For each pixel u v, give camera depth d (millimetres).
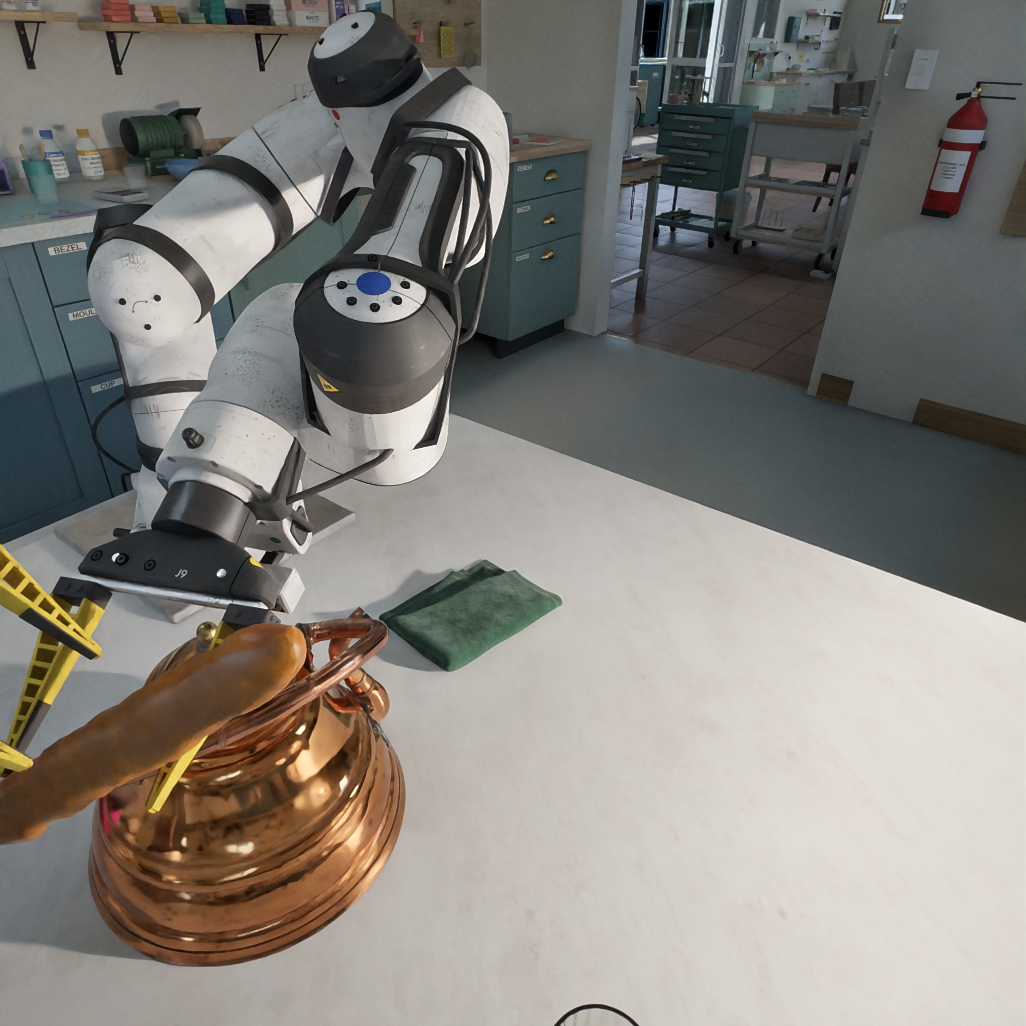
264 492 496
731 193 5791
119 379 2057
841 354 3083
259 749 549
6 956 555
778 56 10231
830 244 4912
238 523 489
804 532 2336
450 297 459
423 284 460
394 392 457
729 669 822
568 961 561
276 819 553
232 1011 528
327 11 2656
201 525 470
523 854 633
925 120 2580
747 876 620
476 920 585
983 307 2703
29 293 1809
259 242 820
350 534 1026
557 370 3410
